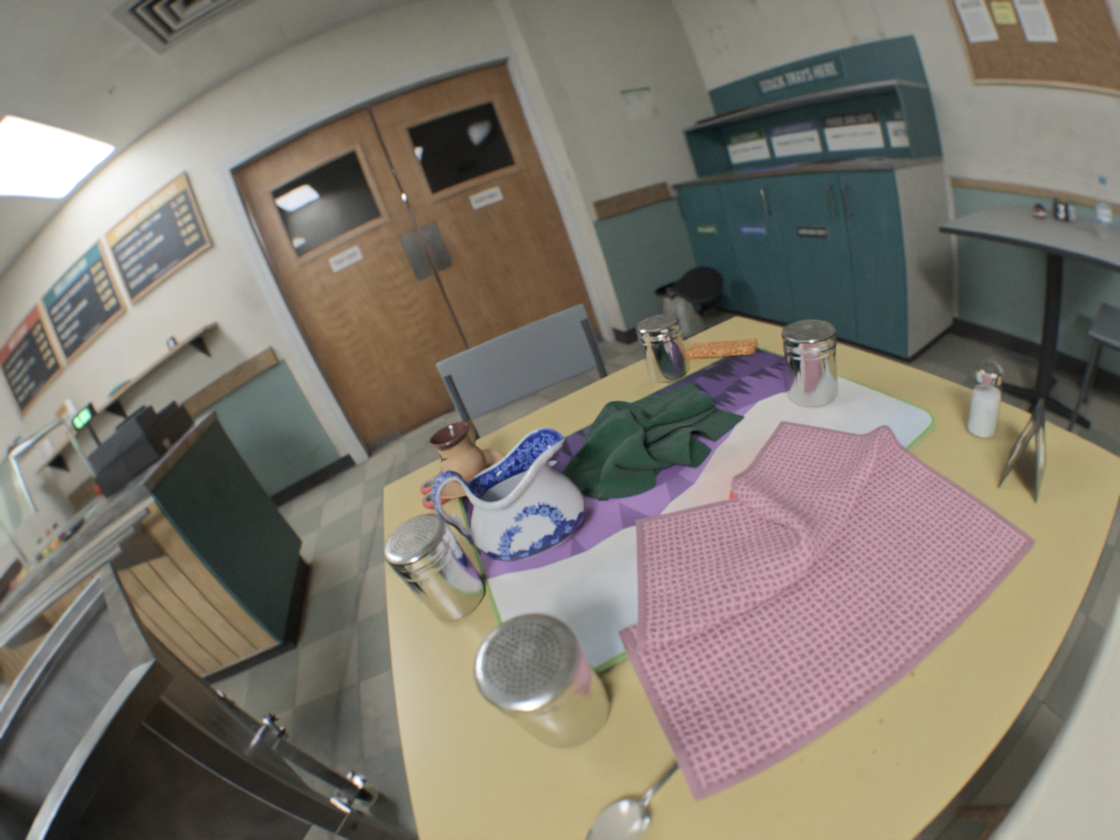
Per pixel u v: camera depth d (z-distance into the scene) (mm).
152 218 1710
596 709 268
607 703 289
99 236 1565
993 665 191
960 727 173
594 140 2398
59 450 1675
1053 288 898
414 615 443
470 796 257
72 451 1891
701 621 319
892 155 1586
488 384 1117
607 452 556
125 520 990
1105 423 888
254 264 2126
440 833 232
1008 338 1465
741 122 2376
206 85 1482
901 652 238
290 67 1716
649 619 340
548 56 2079
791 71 1783
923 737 183
